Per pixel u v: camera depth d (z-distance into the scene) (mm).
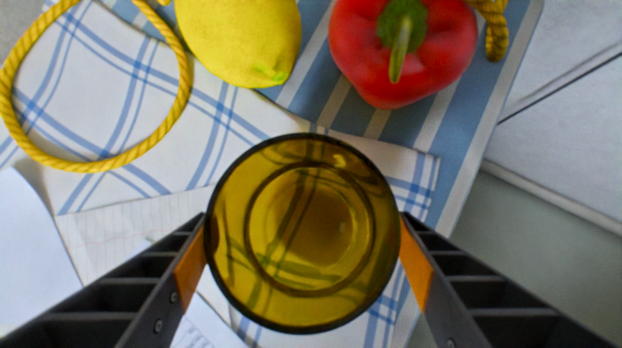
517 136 793
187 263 96
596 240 999
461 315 74
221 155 206
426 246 110
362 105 209
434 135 202
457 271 99
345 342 177
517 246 1008
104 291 84
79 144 213
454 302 77
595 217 961
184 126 212
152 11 226
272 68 173
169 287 86
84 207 203
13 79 225
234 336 179
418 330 969
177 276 89
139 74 223
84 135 215
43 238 199
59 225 201
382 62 150
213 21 155
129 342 66
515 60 212
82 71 225
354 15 154
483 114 204
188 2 160
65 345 74
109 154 211
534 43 520
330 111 210
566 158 773
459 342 75
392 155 199
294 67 218
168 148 209
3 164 213
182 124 213
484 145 201
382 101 164
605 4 412
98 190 205
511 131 786
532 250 1002
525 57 555
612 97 540
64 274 193
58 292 191
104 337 73
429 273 91
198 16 157
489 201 1043
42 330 72
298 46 182
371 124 206
